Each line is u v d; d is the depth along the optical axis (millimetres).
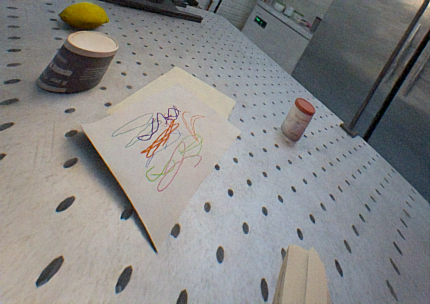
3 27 606
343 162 739
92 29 720
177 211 394
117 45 537
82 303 326
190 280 358
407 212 723
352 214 584
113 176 398
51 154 401
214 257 381
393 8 1799
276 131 706
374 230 591
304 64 2116
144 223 367
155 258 356
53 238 346
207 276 367
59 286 329
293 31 2520
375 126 1852
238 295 374
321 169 653
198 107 626
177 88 656
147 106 542
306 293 277
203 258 375
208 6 2673
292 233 463
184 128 536
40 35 613
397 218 675
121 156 422
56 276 332
